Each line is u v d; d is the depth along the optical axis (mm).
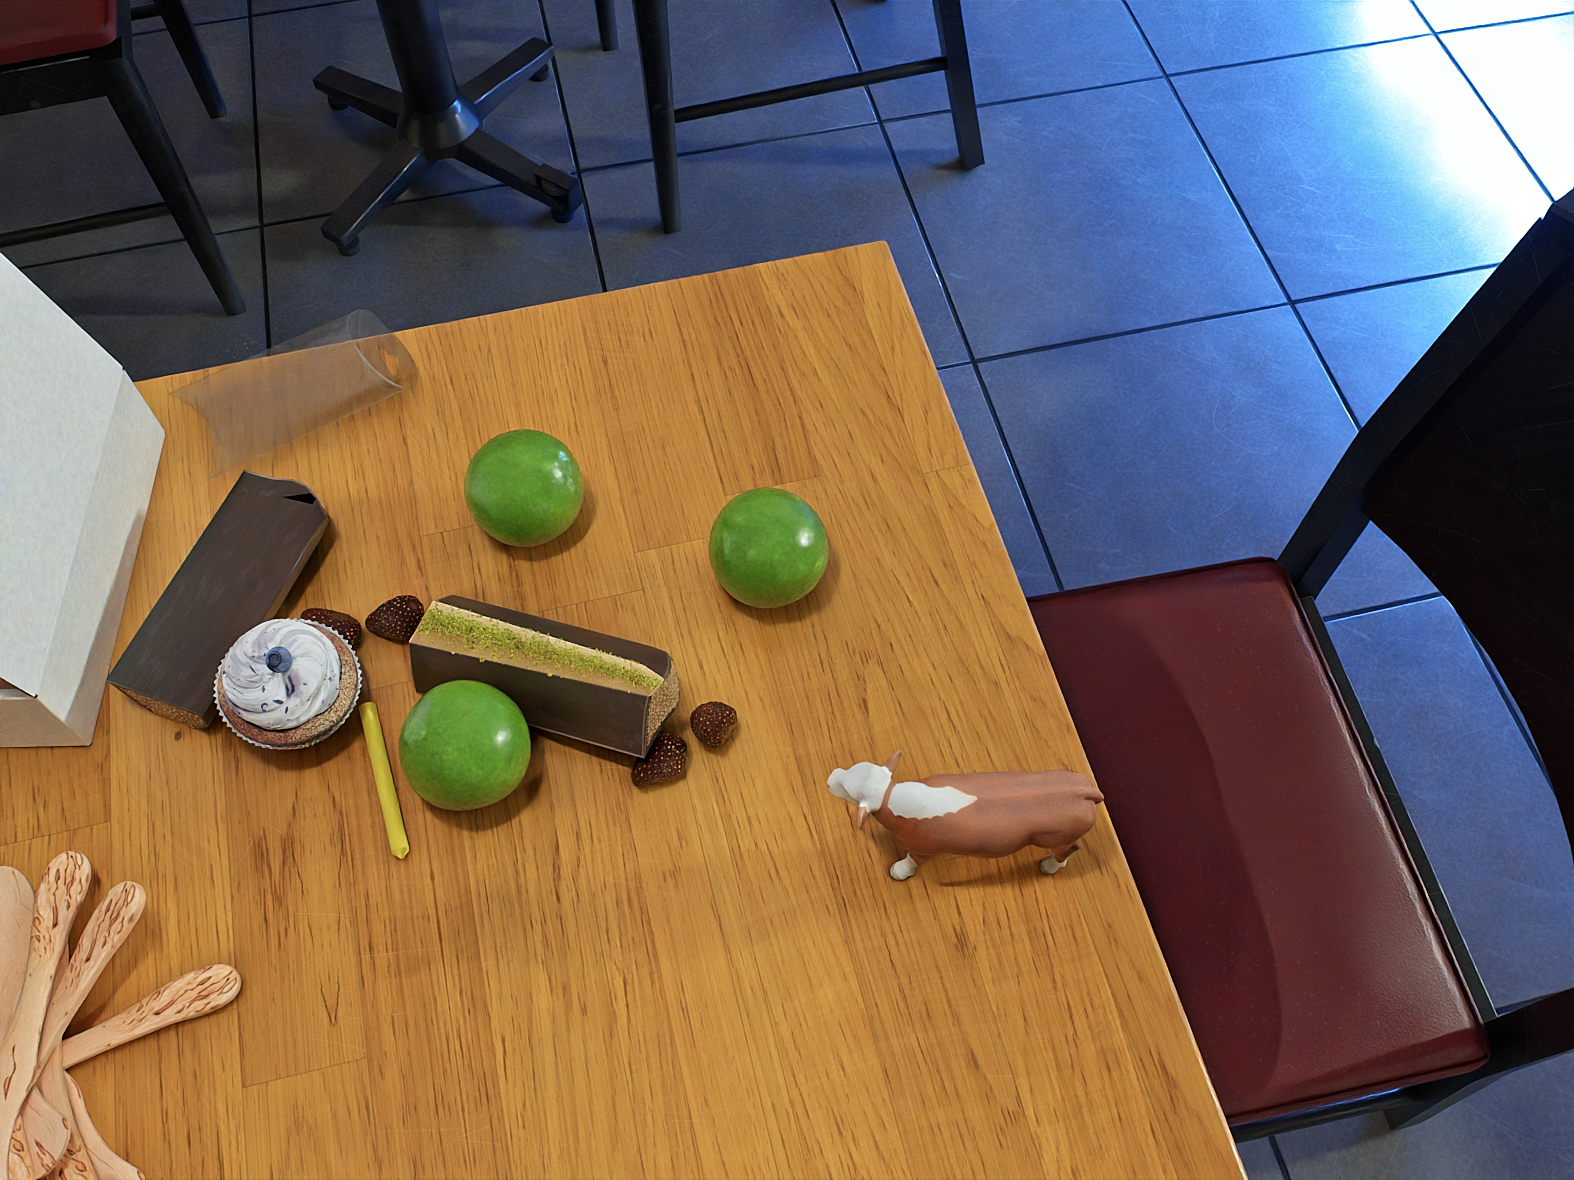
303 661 692
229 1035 659
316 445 832
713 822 713
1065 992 670
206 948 680
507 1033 660
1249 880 995
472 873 699
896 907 691
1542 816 1504
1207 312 1861
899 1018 664
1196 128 2039
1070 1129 639
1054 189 1975
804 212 1951
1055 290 1880
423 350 868
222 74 2096
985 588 783
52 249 1917
